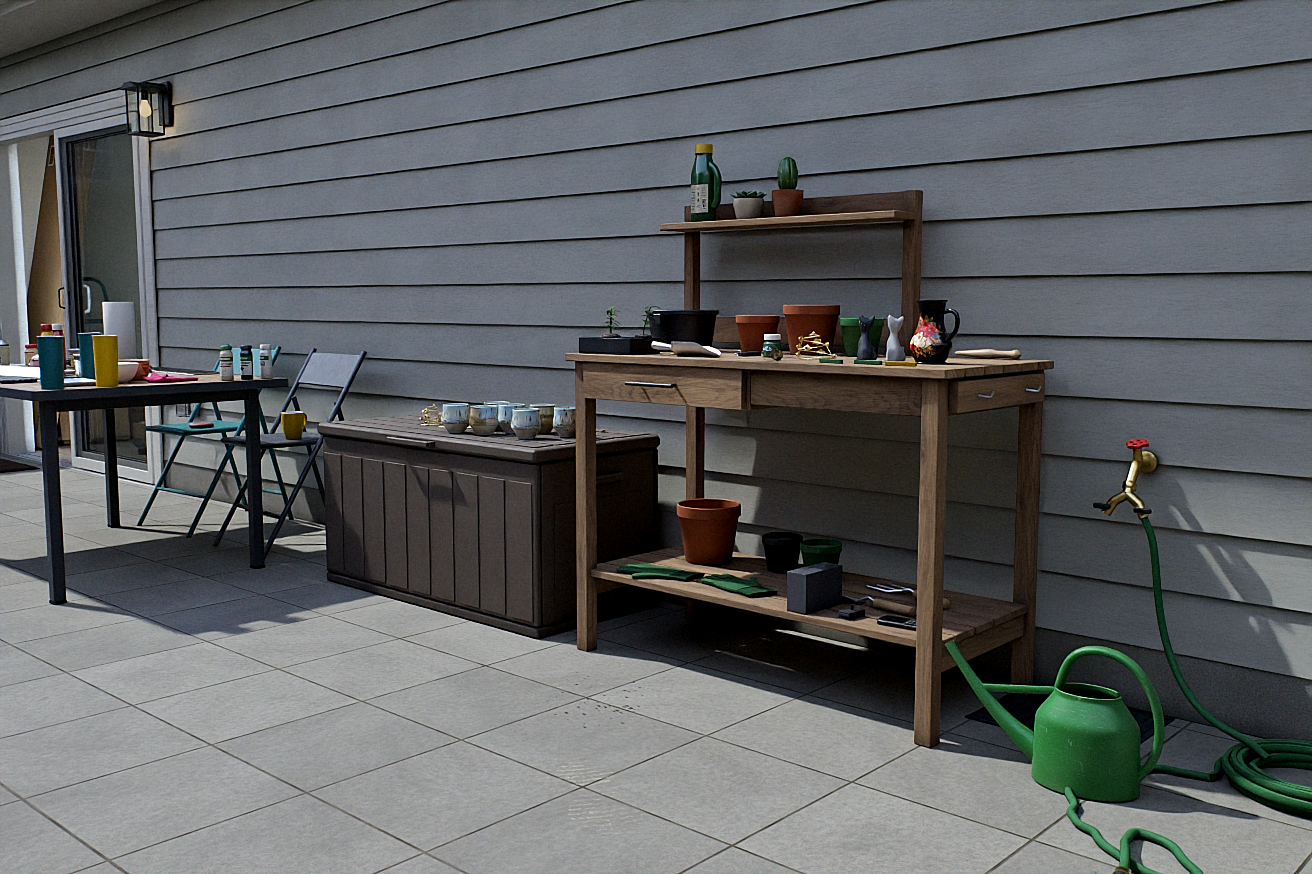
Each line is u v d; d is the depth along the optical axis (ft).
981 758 8.712
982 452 10.543
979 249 10.393
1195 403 9.305
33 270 27.641
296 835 7.458
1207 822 7.661
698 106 12.375
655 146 12.829
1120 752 7.910
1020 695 10.053
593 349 10.968
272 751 8.844
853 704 9.869
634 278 13.149
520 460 11.642
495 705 9.839
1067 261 9.868
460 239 15.116
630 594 12.655
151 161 20.526
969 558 10.673
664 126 12.692
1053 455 10.109
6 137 24.615
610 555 12.386
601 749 8.875
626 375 10.652
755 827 7.565
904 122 10.798
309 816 7.731
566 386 14.045
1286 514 8.914
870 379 9.030
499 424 12.788
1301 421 8.809
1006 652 10.523
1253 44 8.812
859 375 9.093
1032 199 10.029
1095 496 9.872
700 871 6.983
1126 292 9.583
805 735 9.164
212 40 18.862
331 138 16.849
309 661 11.044
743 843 7.343
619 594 12.529
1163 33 9.240
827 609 9.863
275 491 18.185
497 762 8.626
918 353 9.164
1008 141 10.131
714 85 12.230
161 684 10.391
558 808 7.846
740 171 12.057
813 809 7.834
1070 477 10.012
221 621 12.425
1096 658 9.979
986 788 8.178
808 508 11.835
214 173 19.151
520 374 14.588
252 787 8.192
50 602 13.152
